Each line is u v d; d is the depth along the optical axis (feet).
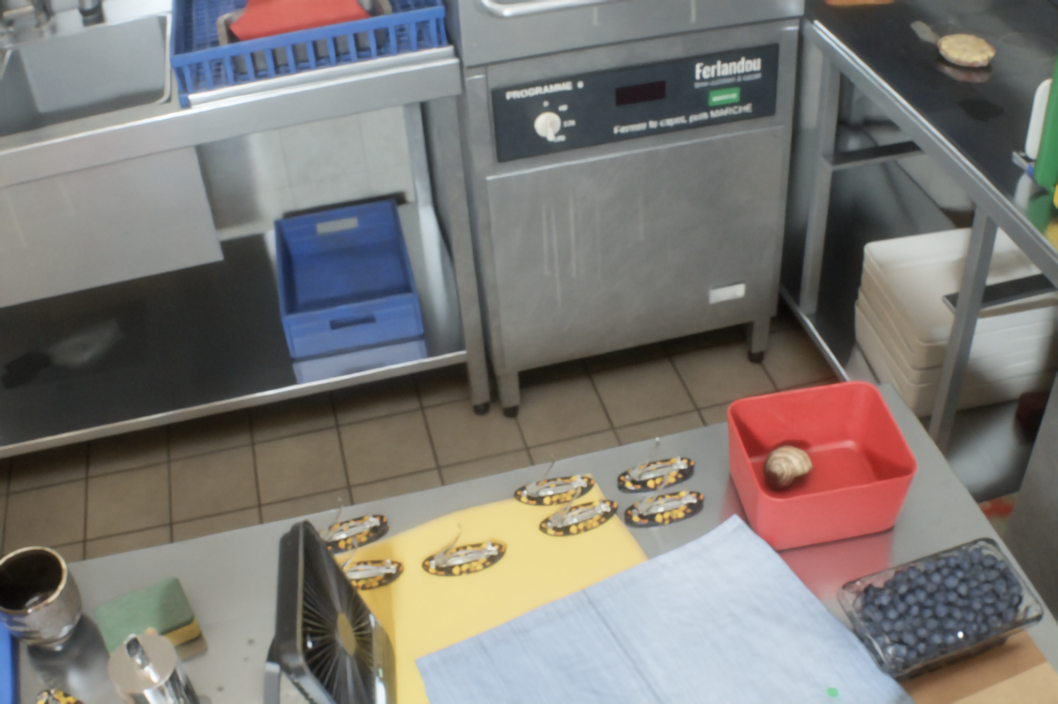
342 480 8.301
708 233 7.962
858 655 3.423
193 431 8.795
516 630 3.658
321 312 8.145
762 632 3.577
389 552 3.953
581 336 8.265
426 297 8.830
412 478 8.276
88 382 8.315
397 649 3.635
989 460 7.117
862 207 9.399
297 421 8.813
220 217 9.620
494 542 3.961
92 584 3.905
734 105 7.345
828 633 3.536
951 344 6.286
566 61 6.895
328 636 3.050
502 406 8.798
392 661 3.563
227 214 9.619
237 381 8.217
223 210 9.586
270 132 9.250
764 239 8.119
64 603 3.580
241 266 9.320
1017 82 6.298
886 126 10.089
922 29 6.872
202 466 8.493
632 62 7.006
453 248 7.716
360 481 8.283
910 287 7.587
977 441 7.256
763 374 8.875
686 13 6.812
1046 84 5.300
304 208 9.773
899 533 3.855
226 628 3.736
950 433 7.333
